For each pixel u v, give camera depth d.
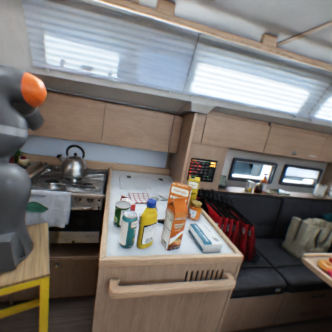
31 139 1.625
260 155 2.242
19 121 0.786
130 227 0.748
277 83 1.316
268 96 1.371
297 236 1.664
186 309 0.851
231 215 1.278
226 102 1.381
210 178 1.698
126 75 1.178
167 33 1.065
